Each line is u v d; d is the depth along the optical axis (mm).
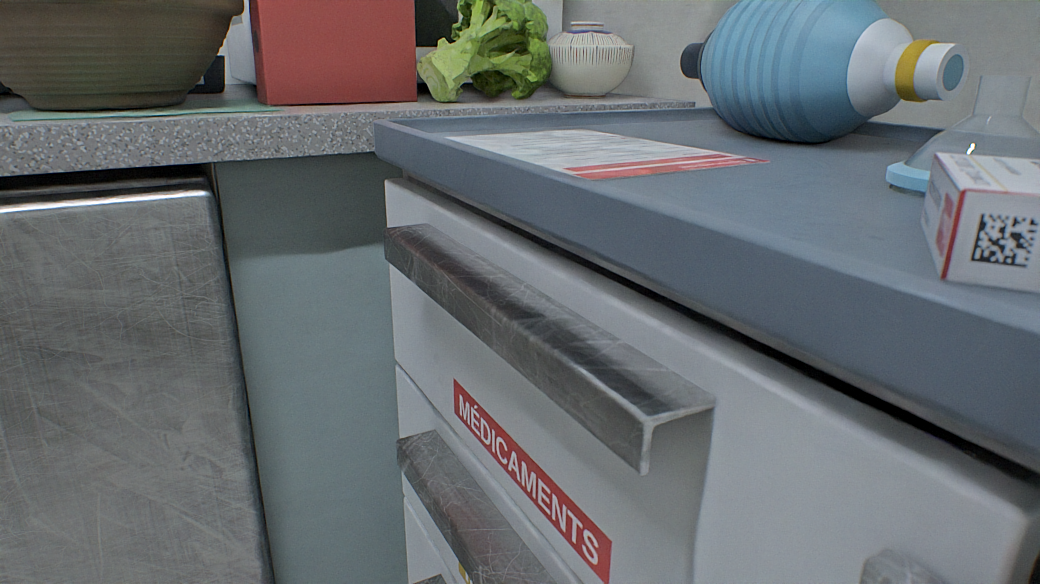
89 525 653
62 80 602
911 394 175
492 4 787
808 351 203
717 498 259
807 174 403
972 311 158
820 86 491
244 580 753
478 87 875
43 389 599
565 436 359
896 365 177
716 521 261
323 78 724
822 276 193
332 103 737
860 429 199
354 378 788
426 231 475
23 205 556
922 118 607
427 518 617
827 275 192
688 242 241
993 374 155
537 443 391
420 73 778
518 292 357
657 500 294
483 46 796
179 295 631
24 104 736
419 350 561
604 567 342
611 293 309
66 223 570
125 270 603
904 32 477
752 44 518
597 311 313
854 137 590
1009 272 205
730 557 257
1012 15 530
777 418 226
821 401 214
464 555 432
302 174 691
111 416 634
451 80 761
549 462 381
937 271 224
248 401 735
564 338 300
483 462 471
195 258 628
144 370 636
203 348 656
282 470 779
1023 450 153
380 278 766
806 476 218
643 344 286
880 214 304
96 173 668
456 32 846
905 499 188
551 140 532
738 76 534
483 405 455
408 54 765
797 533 225
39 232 562
